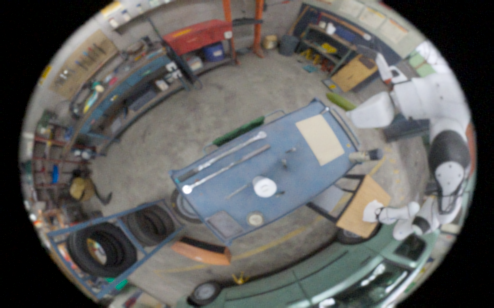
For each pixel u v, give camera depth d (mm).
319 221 1368
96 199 1351
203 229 1357
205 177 558
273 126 584
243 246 1334
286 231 1358
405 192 1382
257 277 1256
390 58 476
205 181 549
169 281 1183
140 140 1473
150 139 1474
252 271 1275
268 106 1520
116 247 469
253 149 572
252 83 1561
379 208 489
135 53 581
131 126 1499
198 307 572
